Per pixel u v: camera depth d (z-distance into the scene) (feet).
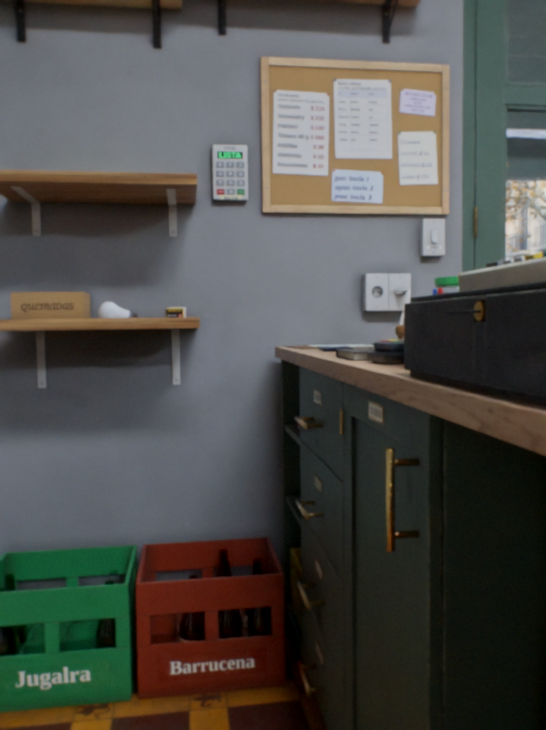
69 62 6.292
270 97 6.542
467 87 6.863
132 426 6.580
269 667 5.772
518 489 2.635
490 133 6.928
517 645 2.675
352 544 3.849
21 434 6.433
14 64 6.223
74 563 6.459
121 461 6.585
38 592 5.451
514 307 1.798
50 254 6.372
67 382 6.465
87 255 6.421
